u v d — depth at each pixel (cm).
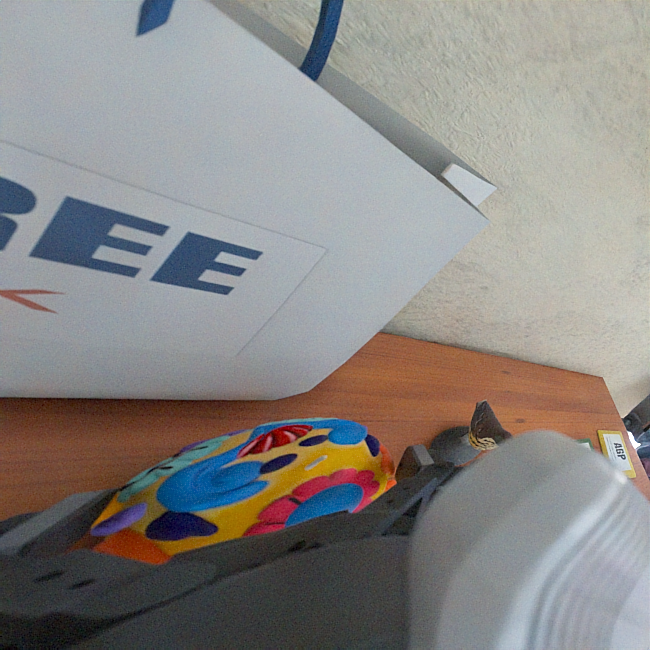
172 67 6.3
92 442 11.2
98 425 11.6
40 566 5.2
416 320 27.9
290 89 7.2
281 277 10.3
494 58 15.1
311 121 7.8
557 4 14.3
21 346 8.8
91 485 10.5
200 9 5.9
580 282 32.2
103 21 5.6
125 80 6.1
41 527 6.5
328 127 8.0
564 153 20.3
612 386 65.9
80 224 7.3
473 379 29.1
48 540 6.5
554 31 15.1
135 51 5.9
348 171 8.9
